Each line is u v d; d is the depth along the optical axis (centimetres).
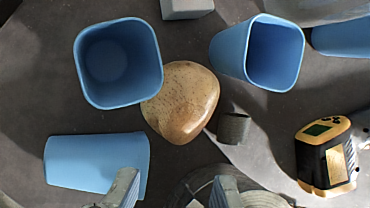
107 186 28.8
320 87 33.6
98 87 30.0
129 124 33.9
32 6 32.3
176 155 34.4
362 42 26.5
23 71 33.1
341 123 30.8
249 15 32.5
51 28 32.6
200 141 34.2
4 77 33.2
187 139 28.4
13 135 34.0
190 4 27.4
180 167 34.6
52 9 32.4
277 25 24.3
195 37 32.8
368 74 33.4
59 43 32.8
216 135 34.1
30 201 34.9
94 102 23.8
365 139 30.9
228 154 34.5
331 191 30.8
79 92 33.4
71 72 33.2
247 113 33.9
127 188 16.3
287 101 33.7
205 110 28.0
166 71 29.4
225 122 31.3
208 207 25.8
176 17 30.5
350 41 27.5
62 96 33.5
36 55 33.0
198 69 28.7
